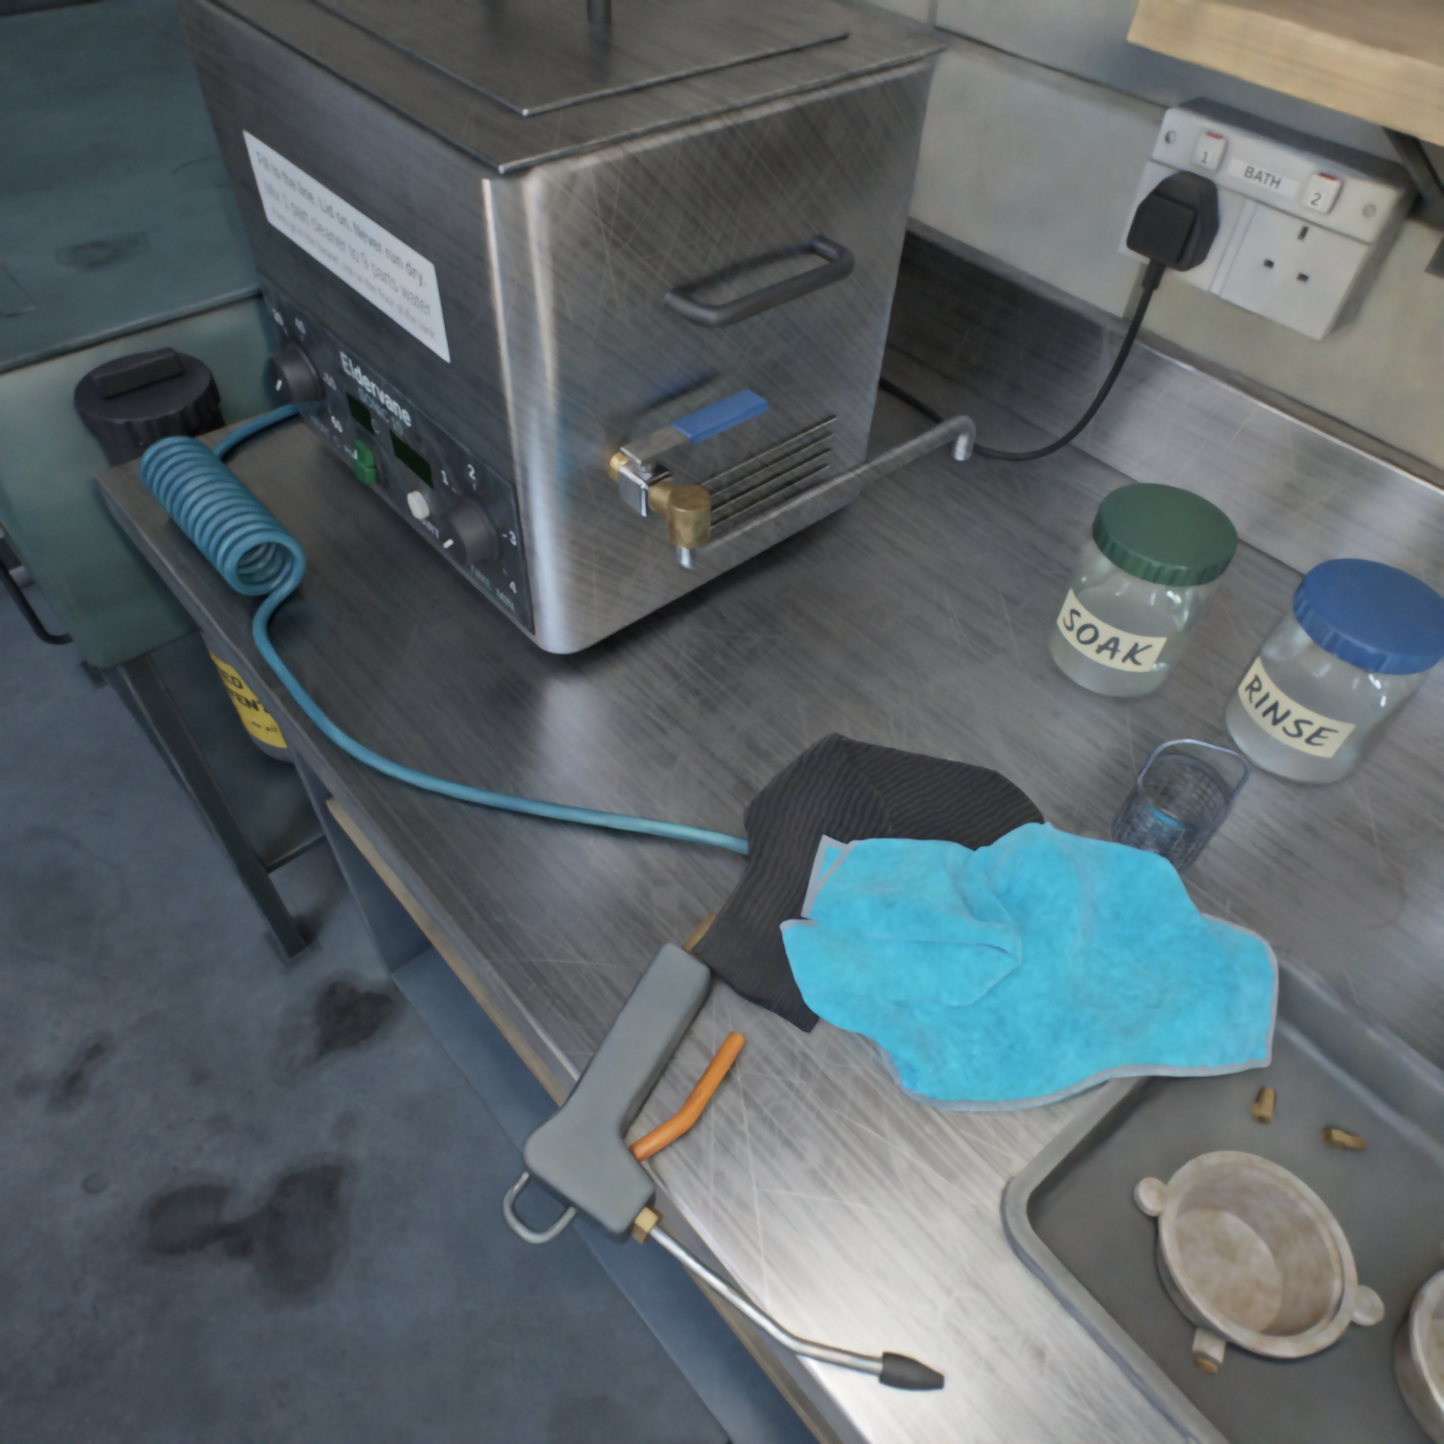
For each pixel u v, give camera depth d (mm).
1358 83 308
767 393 593
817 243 541
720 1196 437
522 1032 512
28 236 898
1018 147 750
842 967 489
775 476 647
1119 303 750
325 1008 1427
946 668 648
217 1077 1358
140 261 878
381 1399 1136
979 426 827
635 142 439
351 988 1448
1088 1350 406
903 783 580
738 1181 441
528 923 517
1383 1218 439
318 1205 1262
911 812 567
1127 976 492
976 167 783
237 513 640
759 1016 490
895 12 775
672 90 466
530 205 422
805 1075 473
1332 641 531
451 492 600
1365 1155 457
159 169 998
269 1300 1193
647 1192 416
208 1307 1186
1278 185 599
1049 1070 465
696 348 533
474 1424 1125
